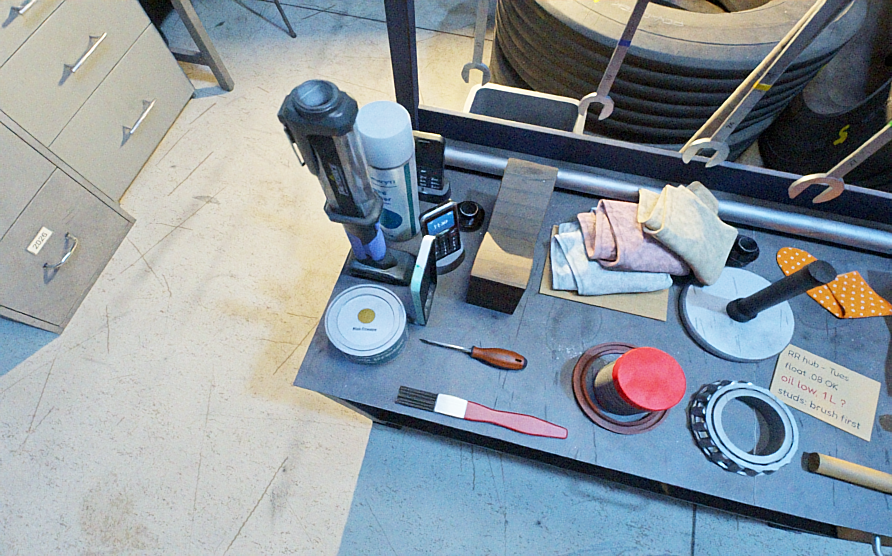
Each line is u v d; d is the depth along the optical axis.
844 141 1.236
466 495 1.207
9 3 1.069
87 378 1.331
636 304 0.642
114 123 1.458
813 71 1.171
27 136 1.140
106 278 1.468
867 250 0.687
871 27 1.483
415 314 0.639
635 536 1.170
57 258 1.310
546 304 0.646
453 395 0.591
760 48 1.062
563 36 1.160
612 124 1.294
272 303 1.436
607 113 0.586
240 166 1.663
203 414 1.291
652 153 0.690
